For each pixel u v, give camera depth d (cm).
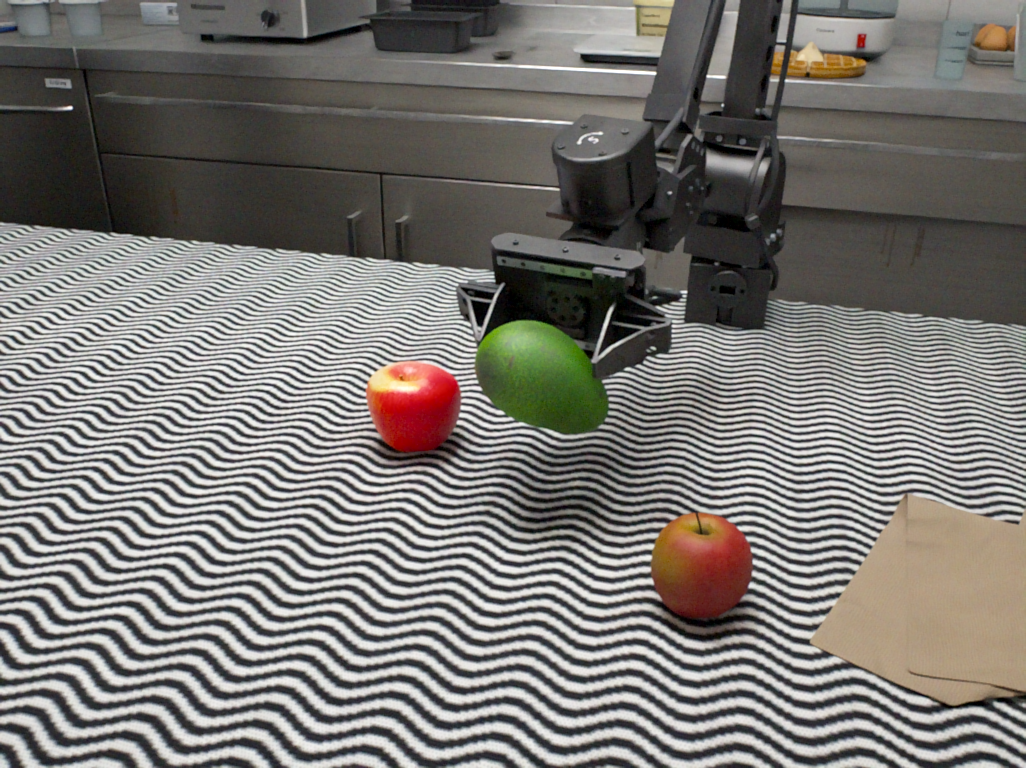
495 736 48.0
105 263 112.7
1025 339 95.0
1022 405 81.8
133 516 65.2
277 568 60.2
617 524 65.1
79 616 55.8
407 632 55.0
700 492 68.8
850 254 150.9
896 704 50.2
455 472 71.0
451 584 59.0
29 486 68.4
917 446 75.2
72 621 55.4
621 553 62.1
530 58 155.2
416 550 62.2
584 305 64.9
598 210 66.1
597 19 193.9
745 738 48.0
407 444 71.4
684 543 54.1
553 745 47.5
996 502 68.0
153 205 178.8
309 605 57.0
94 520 64.7
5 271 109.9
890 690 51.1
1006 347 93.2
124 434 75.5
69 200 183.4
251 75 159.9
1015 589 58.5
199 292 104.2
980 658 52.8
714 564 53.3
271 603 57.2
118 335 93.3
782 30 185.6
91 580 58.8
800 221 150.7
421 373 72.7
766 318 99.2
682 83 73.4
